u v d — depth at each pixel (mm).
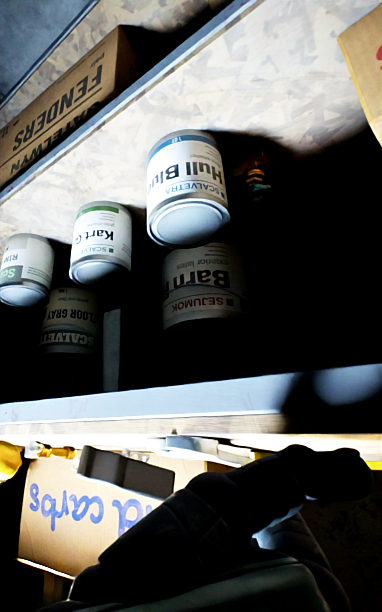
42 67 783
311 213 614
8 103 868
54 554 604
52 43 765
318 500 147
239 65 397
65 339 833
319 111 441
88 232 591
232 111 448
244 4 356
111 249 573
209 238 500
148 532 121
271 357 918
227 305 595
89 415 303
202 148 461
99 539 554
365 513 684
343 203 587
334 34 363
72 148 521
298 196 578
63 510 623
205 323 615
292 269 953
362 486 145
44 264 707
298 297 917
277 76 405
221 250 644
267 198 484
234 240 669
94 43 732
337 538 702
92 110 632
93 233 587
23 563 981
